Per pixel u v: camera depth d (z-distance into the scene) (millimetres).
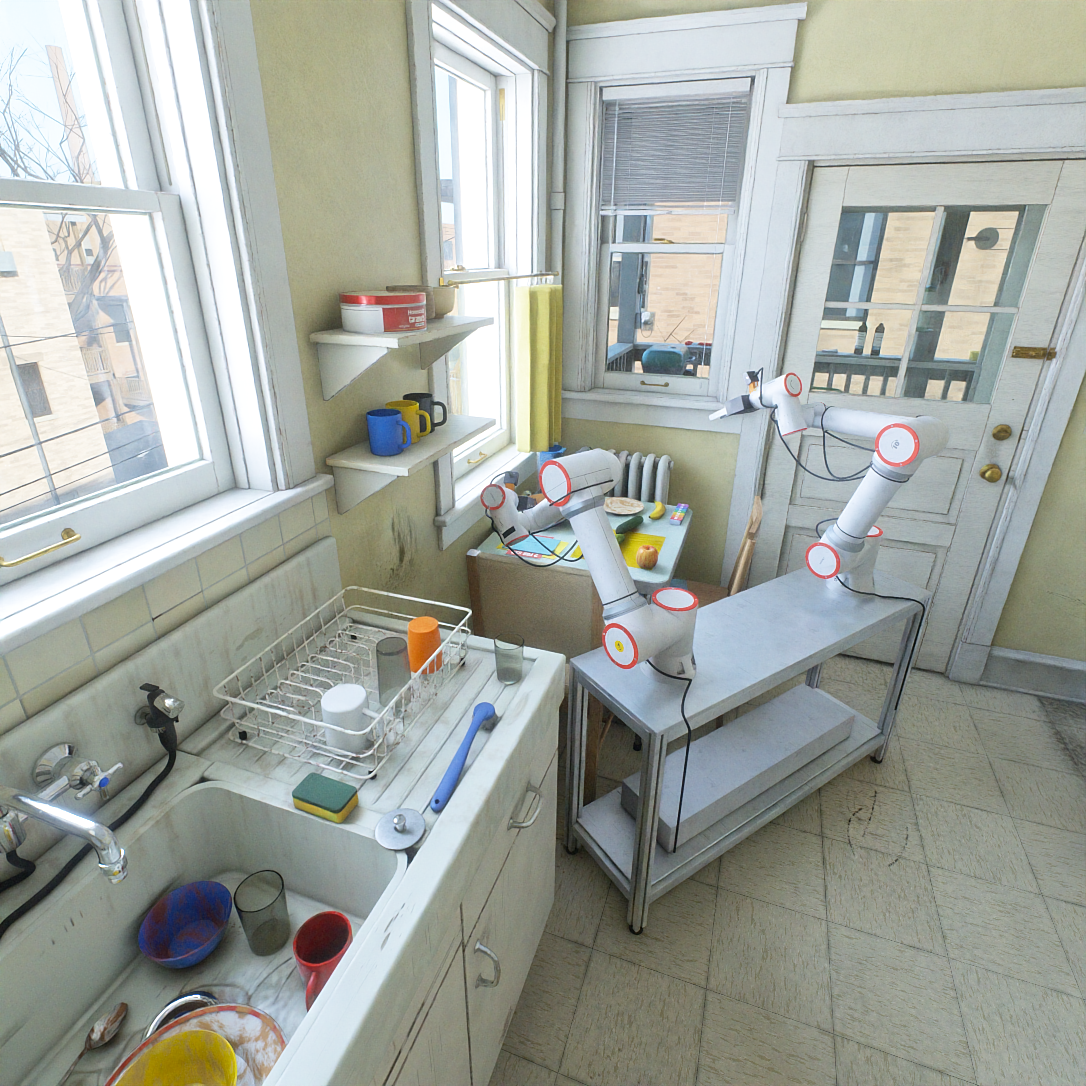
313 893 1075
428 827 1011
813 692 2364
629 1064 1493
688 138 2453
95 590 962
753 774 1990
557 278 2677
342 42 1357
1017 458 2460
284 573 1364
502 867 1233
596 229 2701
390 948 821
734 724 2200
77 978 902
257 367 1262
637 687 1629
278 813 1035
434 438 1644
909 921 1818
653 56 2350
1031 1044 1537
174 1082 818
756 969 1693
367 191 1507
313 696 1304
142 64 1084
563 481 1535
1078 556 2516
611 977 1671
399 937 834
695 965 1701
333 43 1332
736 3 2228
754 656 1758
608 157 2567
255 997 943
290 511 1402
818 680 2543
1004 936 1780
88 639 1003
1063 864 1992
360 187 1481
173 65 1066
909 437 1667
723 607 1999
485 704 1226
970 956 1729
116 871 767
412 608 2013
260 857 1093
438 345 1786
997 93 2058
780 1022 1577
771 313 2540
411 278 1739
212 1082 819
